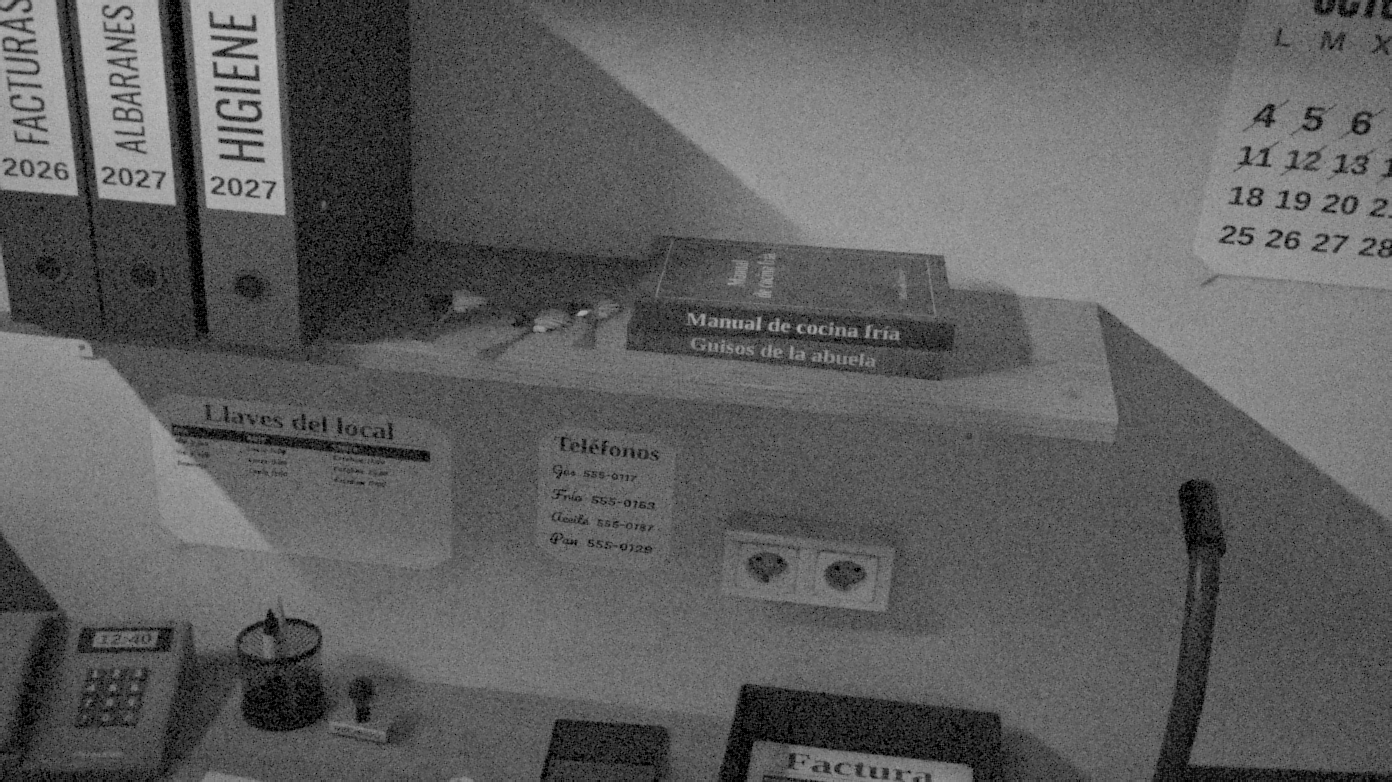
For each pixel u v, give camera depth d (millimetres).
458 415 1627
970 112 1420
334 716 1684
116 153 1227
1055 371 1326
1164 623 1629
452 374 1301
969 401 1262
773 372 1294
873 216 1475
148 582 1775
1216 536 1398
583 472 1636
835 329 1290
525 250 1530
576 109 1466
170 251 1258
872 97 1426
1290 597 1597
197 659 1798
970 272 1487
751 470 1612
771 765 1667
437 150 1502
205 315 1301
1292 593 1594
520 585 1711
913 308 1308
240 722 1697
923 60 1405
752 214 1490
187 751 1648
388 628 1760
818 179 1466
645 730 1716
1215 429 1526
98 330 1326
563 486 1646
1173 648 1641
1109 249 1460
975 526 1607
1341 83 1365
